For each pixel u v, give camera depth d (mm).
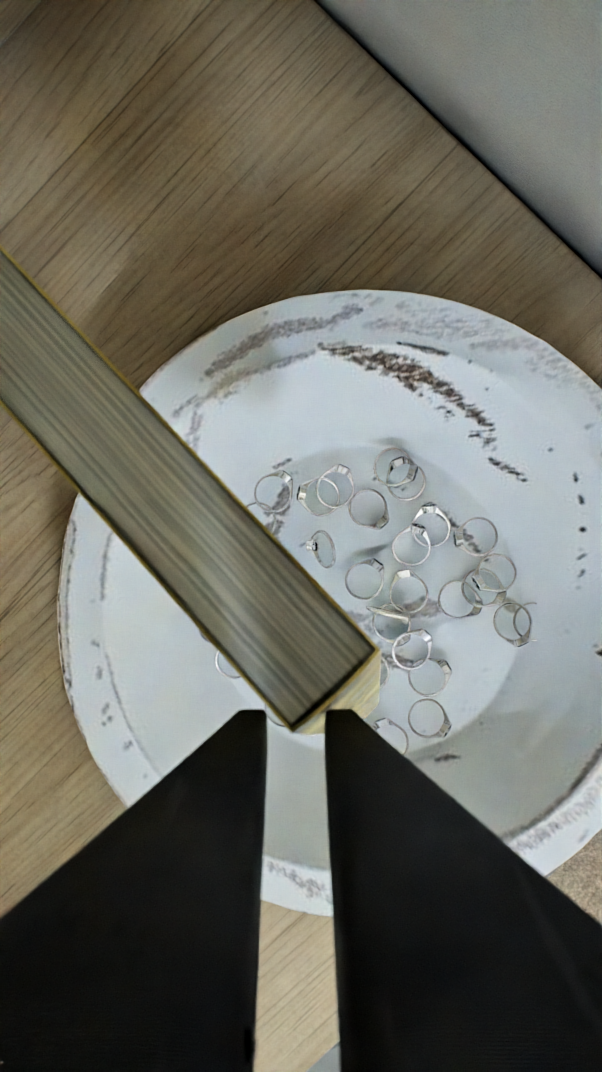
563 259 434
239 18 443
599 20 289
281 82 442
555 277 434
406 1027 65
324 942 455
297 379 399
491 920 76
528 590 425
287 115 443
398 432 424
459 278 438
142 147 449
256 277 447
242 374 391
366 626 434
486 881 82
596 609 399
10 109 454
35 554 461
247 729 116
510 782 406
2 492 461
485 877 83
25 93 453
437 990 68
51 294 456
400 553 432
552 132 368
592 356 434
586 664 402
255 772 105
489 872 84
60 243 454
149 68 448
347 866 86
